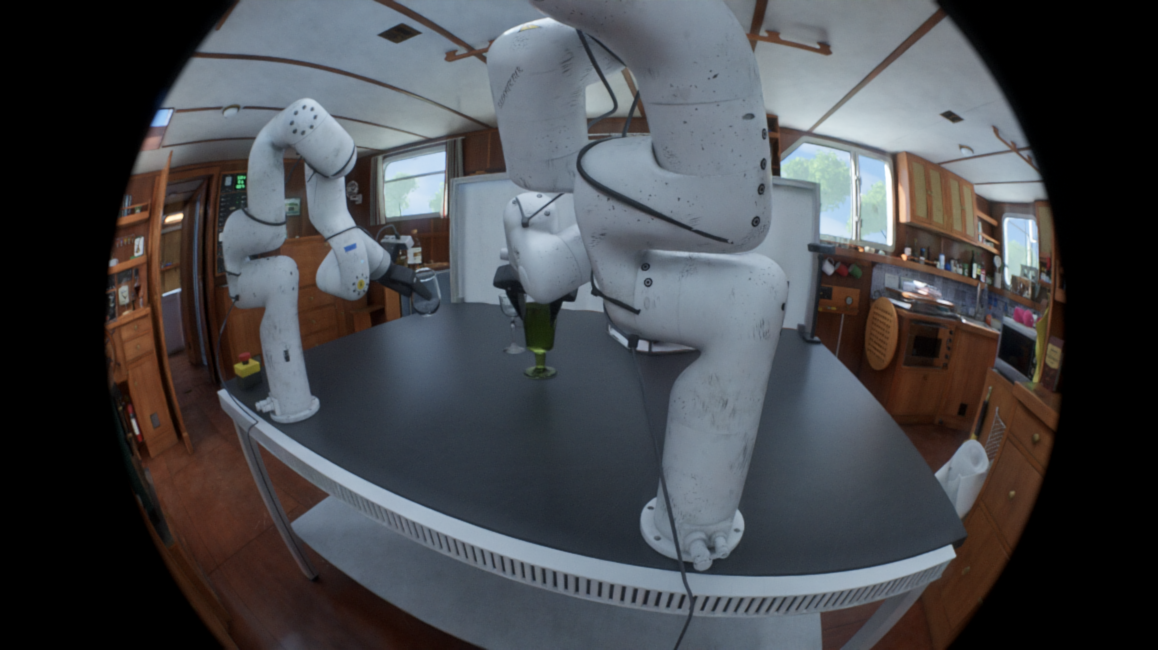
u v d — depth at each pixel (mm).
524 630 691
